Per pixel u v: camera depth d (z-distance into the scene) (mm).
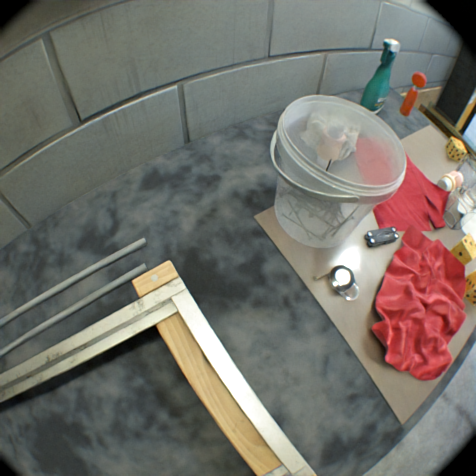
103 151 505
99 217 525
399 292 435
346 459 325
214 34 416
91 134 457
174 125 559
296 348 420
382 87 574
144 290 367
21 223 497
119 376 393
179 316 373
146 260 485
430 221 530
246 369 405
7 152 360
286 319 442
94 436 339
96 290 457
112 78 390
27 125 353
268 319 442
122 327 353
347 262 483
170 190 554
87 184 544
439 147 662
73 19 257
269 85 599
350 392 382
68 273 470
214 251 495
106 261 471
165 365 405
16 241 498
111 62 363
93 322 431
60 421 343
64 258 483
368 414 361
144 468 321
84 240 501
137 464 323
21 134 357
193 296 458
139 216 526
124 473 312
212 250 496
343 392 383
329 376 397
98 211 531
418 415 346
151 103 481
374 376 388
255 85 579
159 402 377
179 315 373
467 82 948
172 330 364
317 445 342
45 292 440
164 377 396
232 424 307
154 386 389
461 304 408
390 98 767
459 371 1098
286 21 451
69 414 352
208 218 525
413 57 755
